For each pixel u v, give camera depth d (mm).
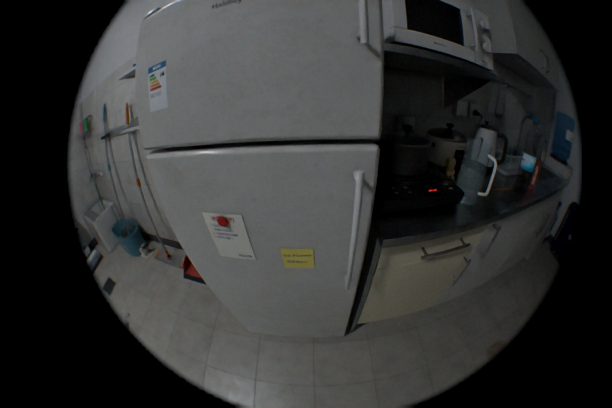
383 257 500
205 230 392
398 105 877
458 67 455
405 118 870
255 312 574
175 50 235
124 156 894
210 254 427
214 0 206
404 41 434
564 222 630
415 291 619
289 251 416
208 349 532
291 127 309
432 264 545
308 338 744
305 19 241
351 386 431
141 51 215
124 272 745
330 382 465
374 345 677
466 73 523
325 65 273
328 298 517
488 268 663
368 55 268
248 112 296
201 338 588
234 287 493
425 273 565
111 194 1025
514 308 509
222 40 243
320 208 372
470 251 550
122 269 758
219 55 253
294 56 265
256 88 281
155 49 223
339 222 388
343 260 437
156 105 270
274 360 581
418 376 403
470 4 610
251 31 242
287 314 572
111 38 471
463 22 388
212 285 498
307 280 469
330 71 277
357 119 308
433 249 509
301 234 397
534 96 812
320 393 392
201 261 443
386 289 583
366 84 286
